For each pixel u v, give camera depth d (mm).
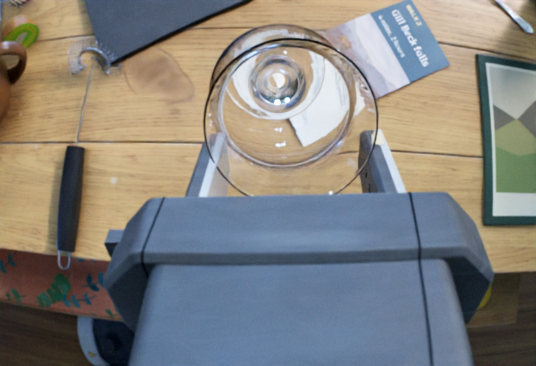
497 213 463
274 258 108
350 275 104
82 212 481
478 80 474
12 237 483
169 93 482
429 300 97
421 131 474
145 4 478
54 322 1243
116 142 488
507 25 475
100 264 789
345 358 87
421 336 89
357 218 116
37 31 476
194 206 123
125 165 481
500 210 463
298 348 90
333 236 111
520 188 463
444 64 473
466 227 116
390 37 476
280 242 111
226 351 90
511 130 465
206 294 103
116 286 119
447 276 102
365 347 89
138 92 483
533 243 465
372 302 98
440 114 474
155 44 485
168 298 102
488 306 768
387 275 104
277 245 110
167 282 106
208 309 99
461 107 473
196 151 479
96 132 483
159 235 115
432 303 96
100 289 788
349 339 91
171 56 483
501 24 475
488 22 475
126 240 123
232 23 483
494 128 466
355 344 90
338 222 115
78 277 790
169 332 95
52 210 482
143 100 483
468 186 470
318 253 108
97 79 486
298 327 94
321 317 96
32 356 1241
